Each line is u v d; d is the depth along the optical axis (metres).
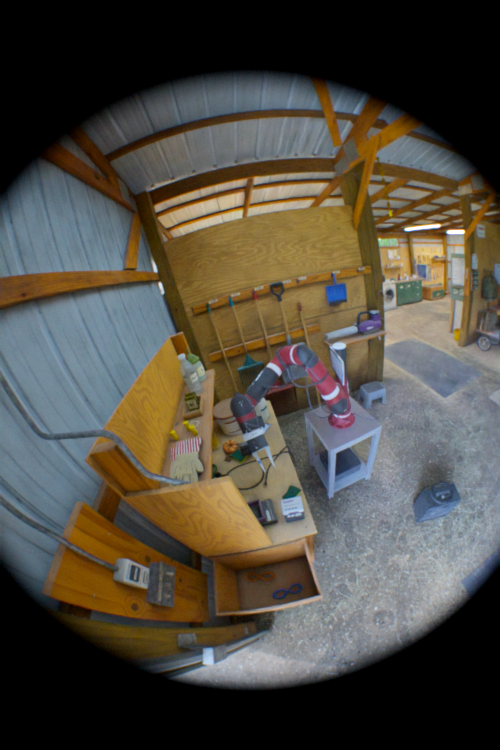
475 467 1.197
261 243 1.797
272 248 1.831
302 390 2.662
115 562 0.405
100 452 0.414
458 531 0.877
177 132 0.857
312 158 1.449
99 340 0.820
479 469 1.158
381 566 0.963
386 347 3.602
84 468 0.539
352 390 2.787
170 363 1.219
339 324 2.299
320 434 1.411
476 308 2.405
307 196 2.536
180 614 0.495
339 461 1.676
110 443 0.435
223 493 0.498
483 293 2.185
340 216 1.702
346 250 1.892
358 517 1.375
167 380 1.101
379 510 1.352
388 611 0.669
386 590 0.800
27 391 0.395
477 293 2.262
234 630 0.599
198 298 1.982
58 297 0.570
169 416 0.991
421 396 2.258
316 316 2.225
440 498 0.987
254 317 2.152
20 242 0.359
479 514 0.870
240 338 2.240
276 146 1.284
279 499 0.955
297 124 1.000
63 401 0.535
